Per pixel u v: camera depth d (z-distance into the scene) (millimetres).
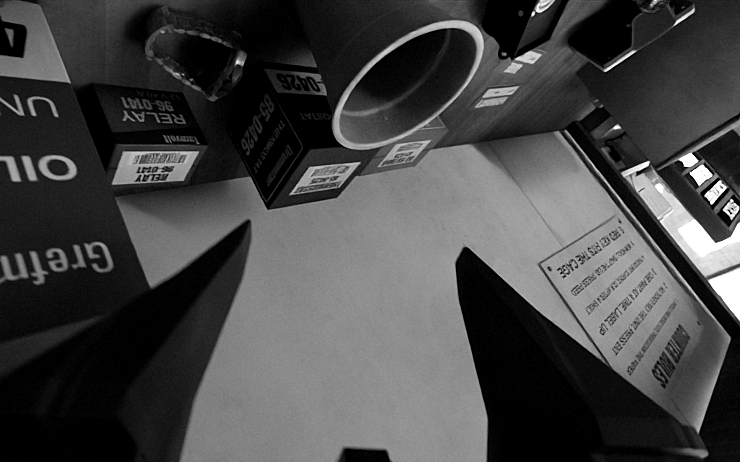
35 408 70
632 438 87
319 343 431
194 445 330
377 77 340
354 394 421
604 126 1172
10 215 147
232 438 346
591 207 945
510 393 120
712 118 627
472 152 801
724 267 14003
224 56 288
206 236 431
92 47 259
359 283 499
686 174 1168
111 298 152
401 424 429
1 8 192
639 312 794
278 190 351
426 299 539
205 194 456
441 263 590
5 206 148
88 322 144
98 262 156
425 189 663
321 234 509
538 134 1012
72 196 164
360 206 569
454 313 551
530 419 110
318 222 516
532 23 407
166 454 105
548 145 1008
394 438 417
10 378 73
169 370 93
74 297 145
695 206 1122
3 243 141
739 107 601
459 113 647
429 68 324
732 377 771
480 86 600
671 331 819
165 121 300
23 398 71
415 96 335
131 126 279
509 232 720
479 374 137
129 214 402
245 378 376
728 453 588
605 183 1066
